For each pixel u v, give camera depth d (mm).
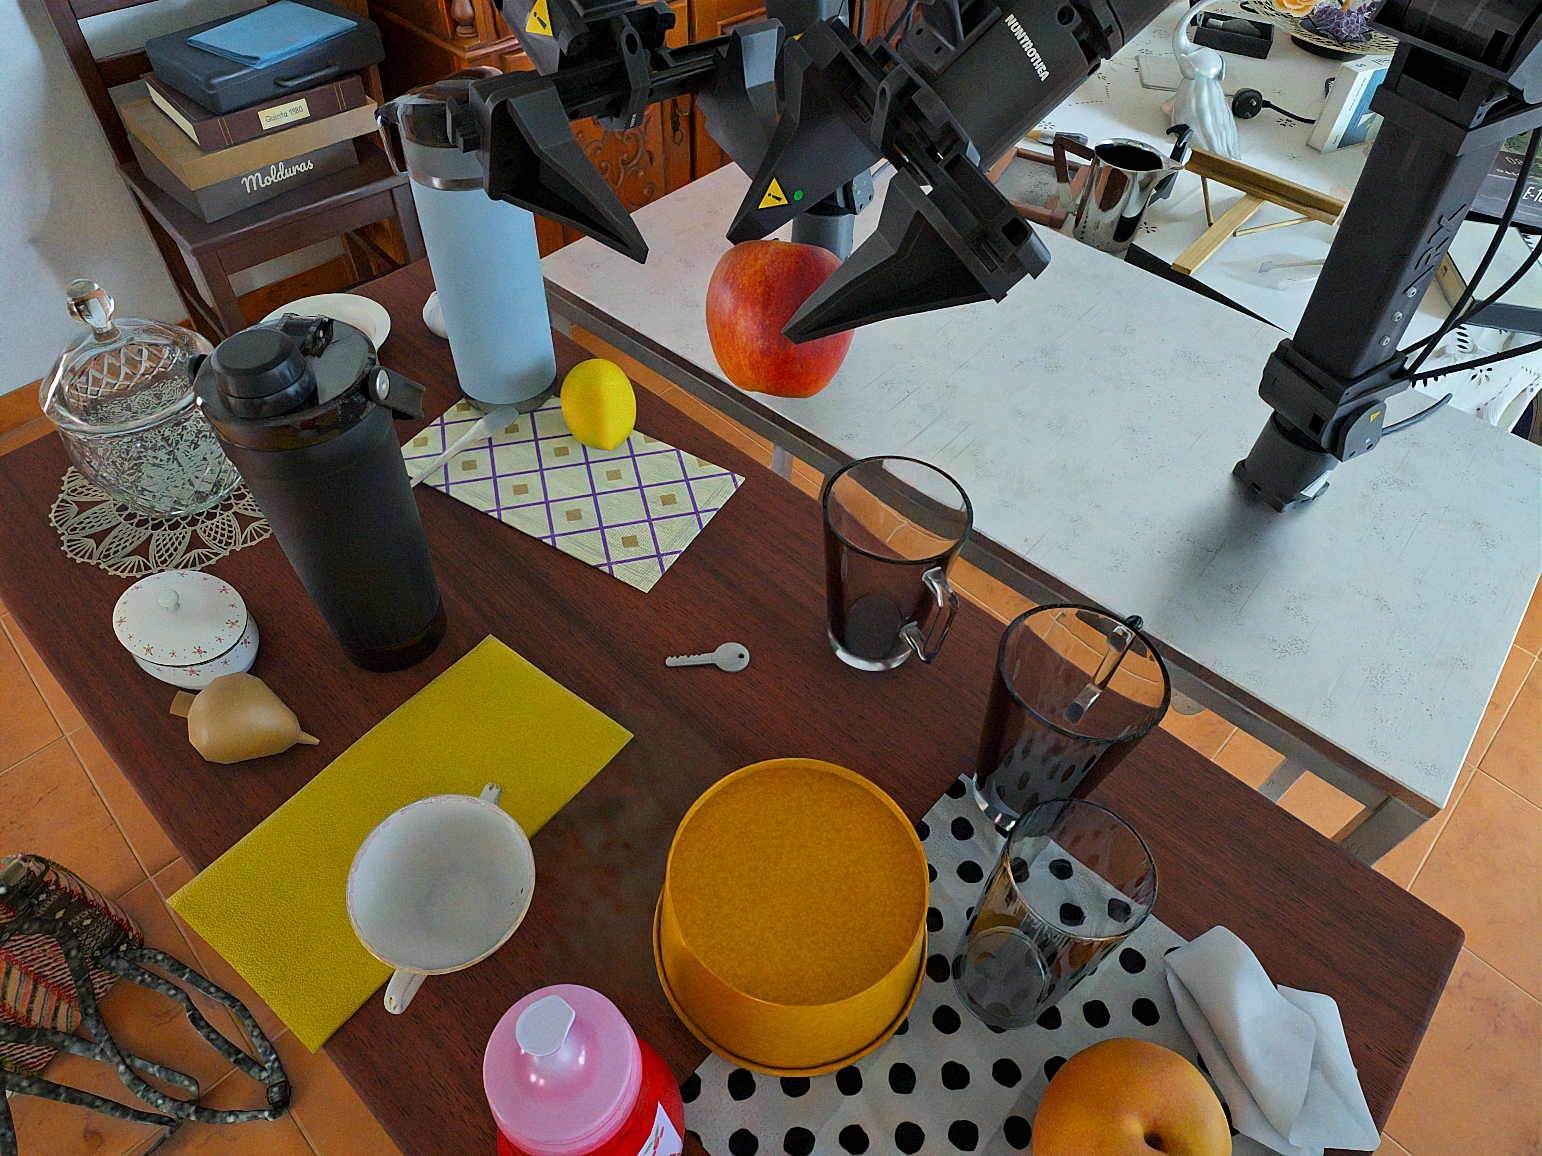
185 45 1578
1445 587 710
